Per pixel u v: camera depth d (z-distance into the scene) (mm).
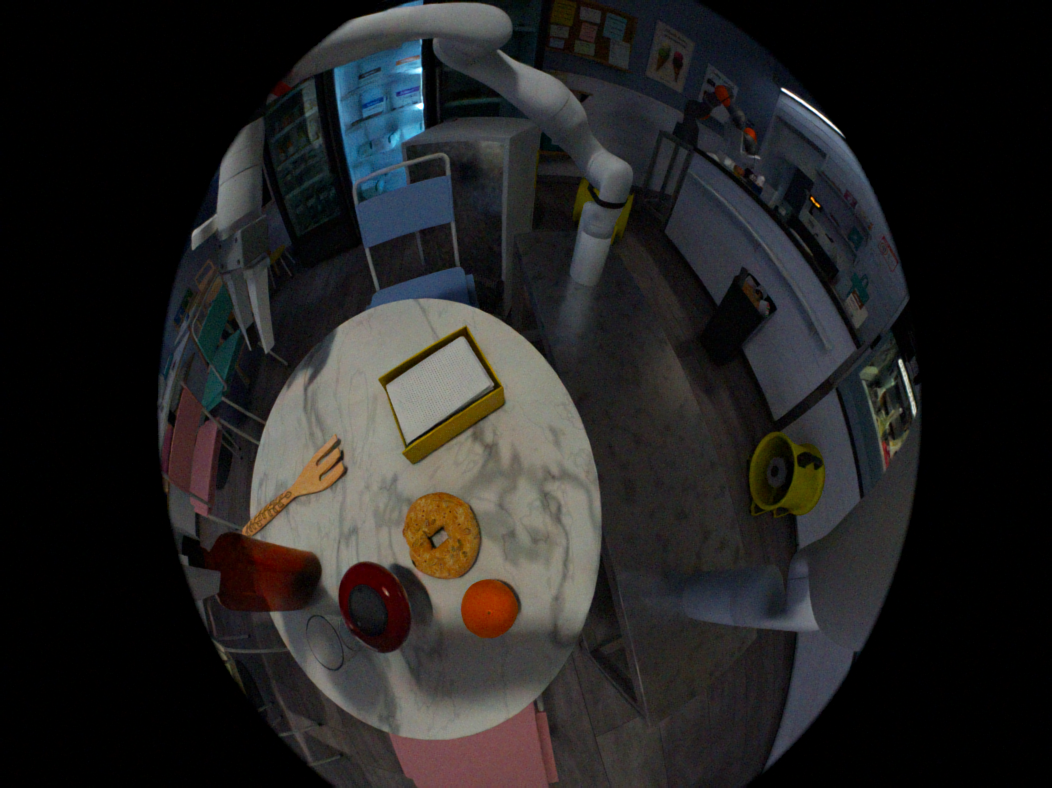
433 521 261
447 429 302
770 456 1072
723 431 1268
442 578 246
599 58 1121
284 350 1166
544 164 2100
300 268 1517
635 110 1618
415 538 254
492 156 688
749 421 1325
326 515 260
